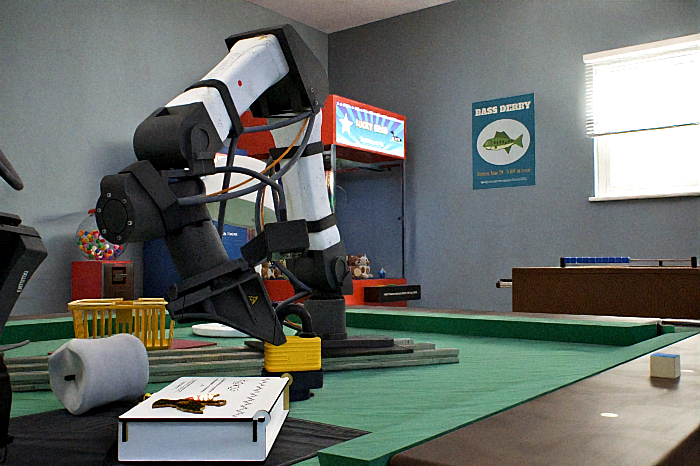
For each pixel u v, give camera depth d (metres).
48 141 3.630
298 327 1.123
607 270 2.250
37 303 3.559
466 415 0.494
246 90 0.837
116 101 3.961
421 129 4.951
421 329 1.465
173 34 4.297
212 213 1.500
